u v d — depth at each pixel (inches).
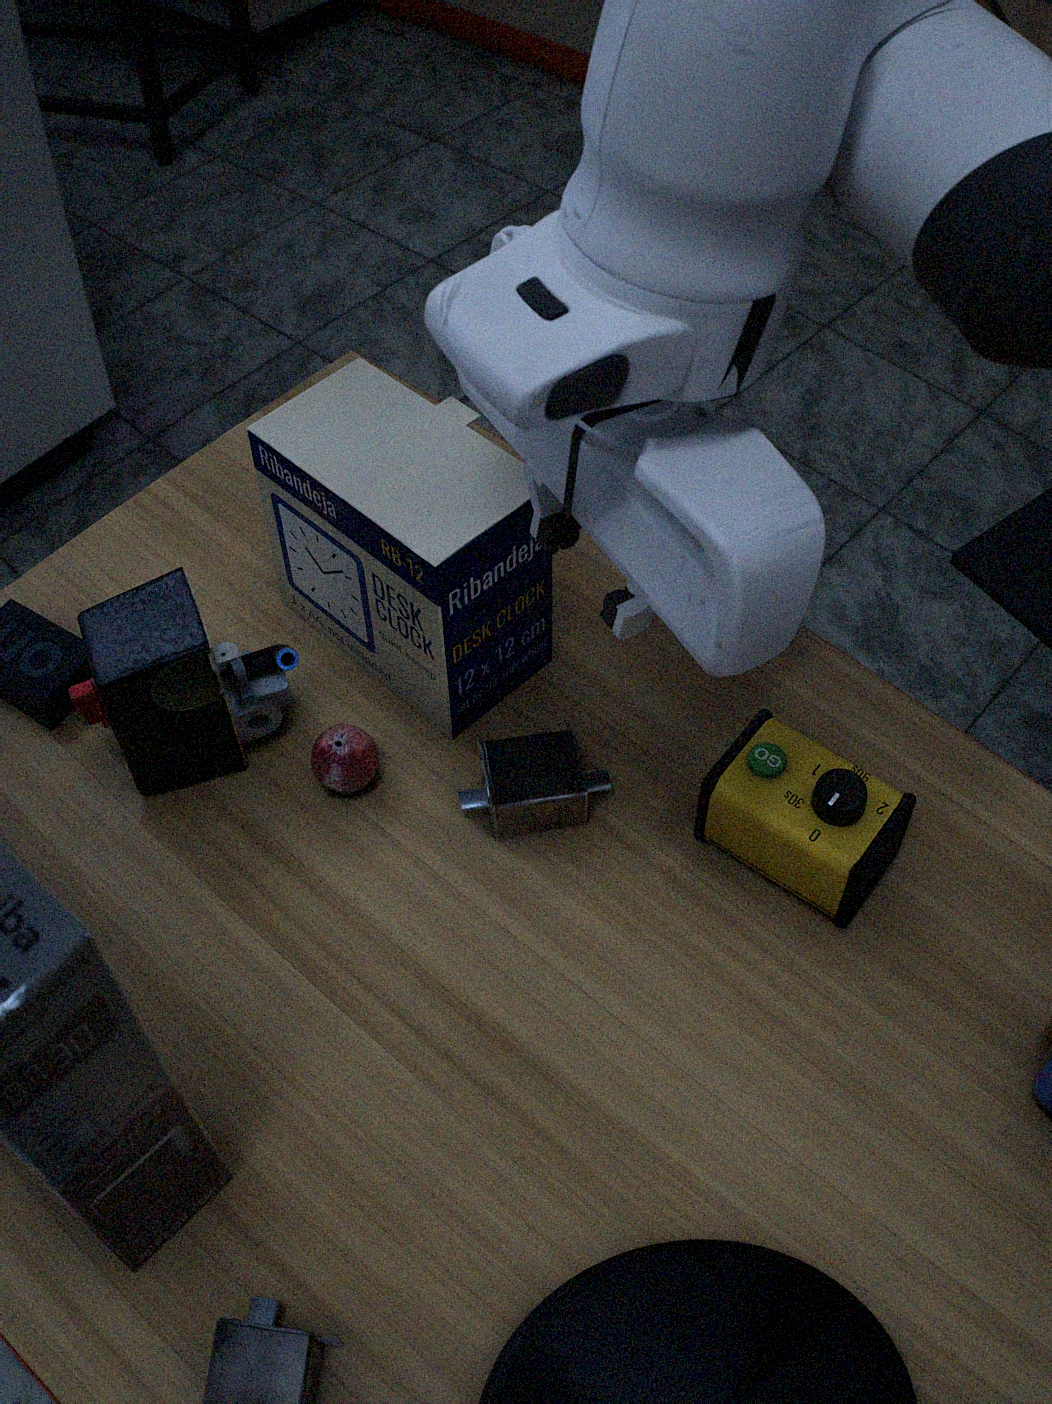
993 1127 25.72
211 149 115.06
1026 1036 26.85
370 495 28.35
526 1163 25.76
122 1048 19.94
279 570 33.19
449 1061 27.06
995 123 15.90
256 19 122.00
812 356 95.22
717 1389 22.49
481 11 121.98
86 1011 18.67
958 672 78.21
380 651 31.61
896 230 17.65
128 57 128.22
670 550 21.36
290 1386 22.13
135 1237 23.65
